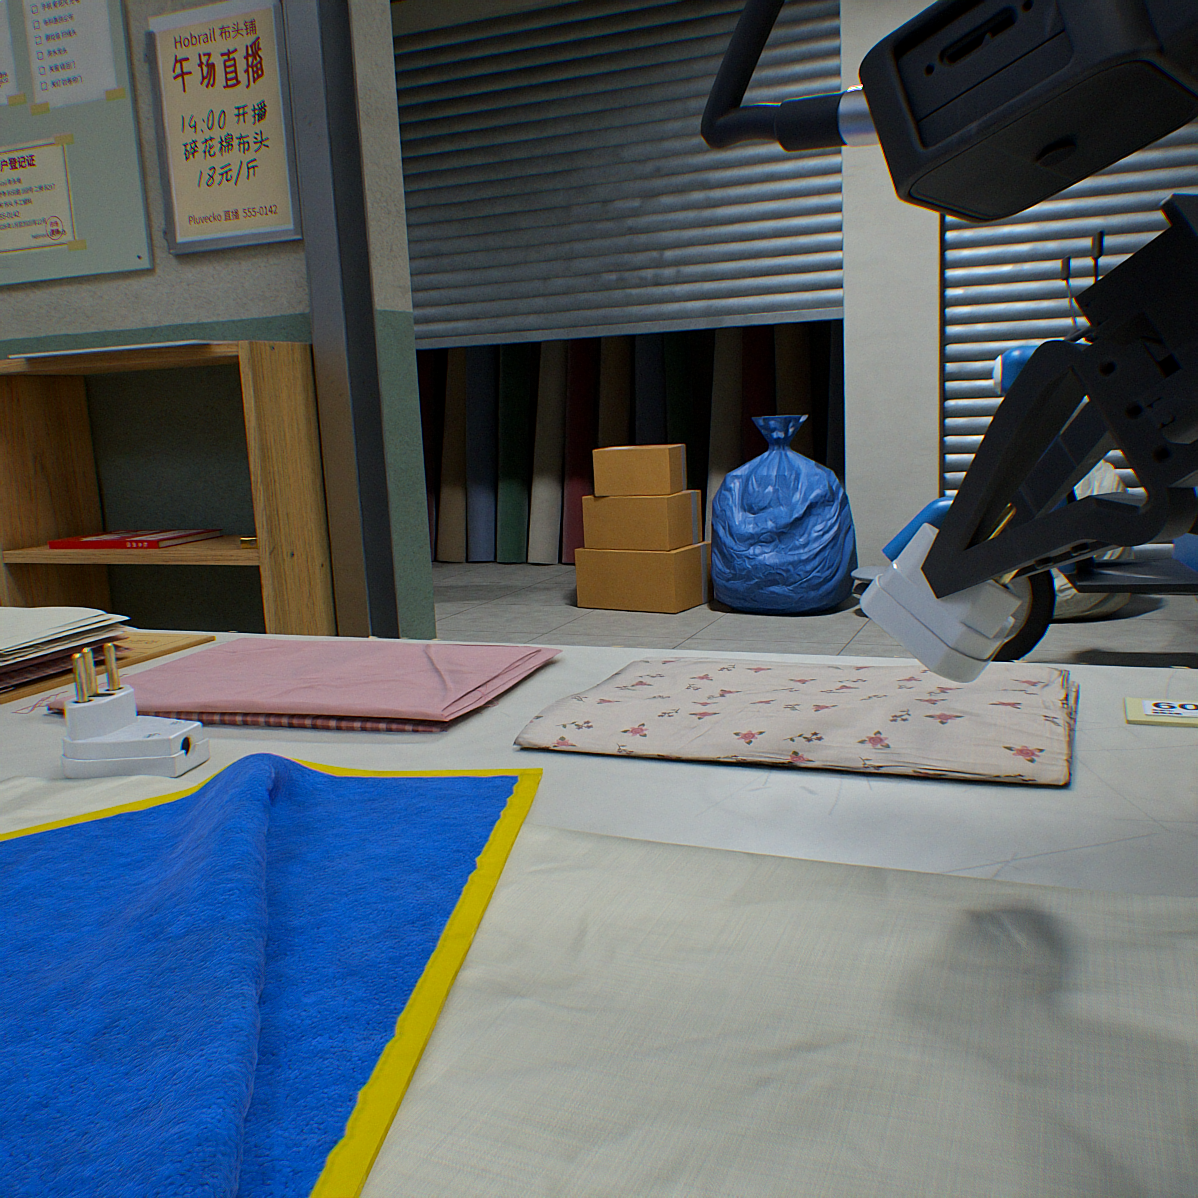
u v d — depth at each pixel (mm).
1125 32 180
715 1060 247
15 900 342
